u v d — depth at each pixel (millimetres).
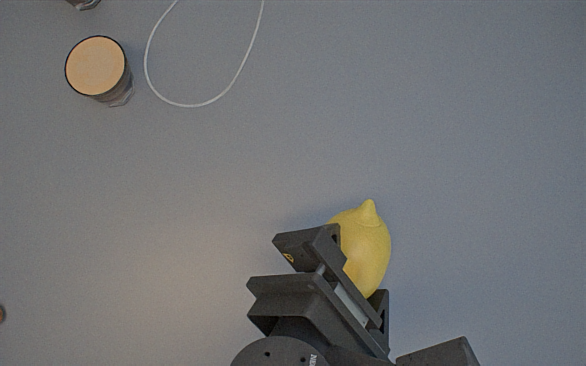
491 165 617
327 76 620
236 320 583
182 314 581
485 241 606
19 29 611
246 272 590
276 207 600
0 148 593
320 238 331
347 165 609
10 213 585
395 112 619
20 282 576
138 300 581
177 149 602
